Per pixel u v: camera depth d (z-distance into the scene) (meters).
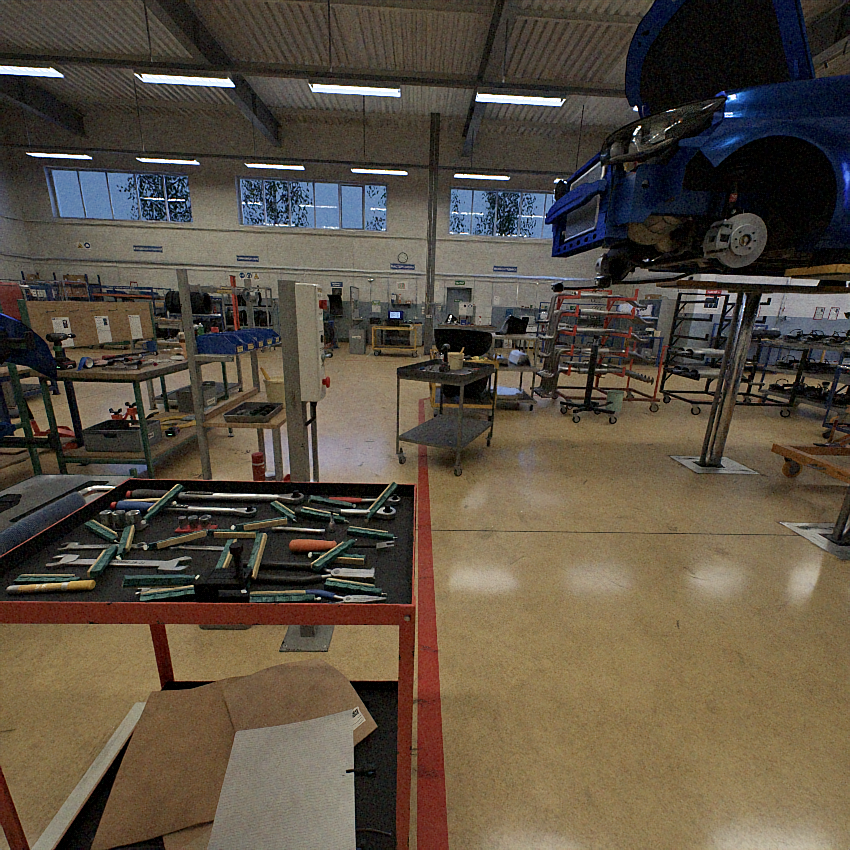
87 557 0.869
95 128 12.961
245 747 1.183
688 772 1.312
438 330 5.441
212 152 13.247
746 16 2.157
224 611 0.700
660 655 1.757
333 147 13.320
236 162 13.347
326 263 14.284
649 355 11.474
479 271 14.523
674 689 1.600
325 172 13.511
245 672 1.605
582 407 5.452
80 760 1.282
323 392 1.511
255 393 2.428
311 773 1.121
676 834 1.154
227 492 1.174
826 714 1.521
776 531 2.815
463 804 1.205
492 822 1.166
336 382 7.470
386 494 1.068
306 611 0.706
